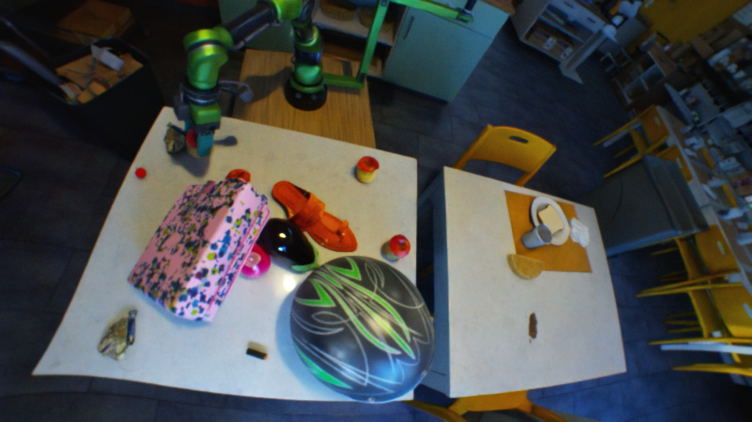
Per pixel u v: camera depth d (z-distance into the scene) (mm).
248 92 483
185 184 607
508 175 2108
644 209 1316
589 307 879
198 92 411
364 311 387
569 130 2770
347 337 372
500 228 874
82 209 1067
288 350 552
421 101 2111
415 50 1685
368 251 699
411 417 1226
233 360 509
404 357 382
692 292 1739
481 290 762
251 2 1377
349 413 1152
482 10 1401
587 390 1596
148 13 1618
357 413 1162
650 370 1864
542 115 2679
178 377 460
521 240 881
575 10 2630
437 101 2162
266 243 537
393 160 837
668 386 1869
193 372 473
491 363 686
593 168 2646
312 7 572
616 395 1657
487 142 1101
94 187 1121
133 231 527
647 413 1688
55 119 1160
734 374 2198
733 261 1540
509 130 1065
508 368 695
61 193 1055
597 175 2623
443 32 1554
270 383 515
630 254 2324
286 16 515
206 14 1769
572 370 758
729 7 2933
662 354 1986
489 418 1259
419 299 453
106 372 415
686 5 3341
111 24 1231
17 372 805
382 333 377
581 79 3569
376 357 368
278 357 540
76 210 1055
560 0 2560
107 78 853
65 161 1109
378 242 717
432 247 1631
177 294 358
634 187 1368
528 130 2466
